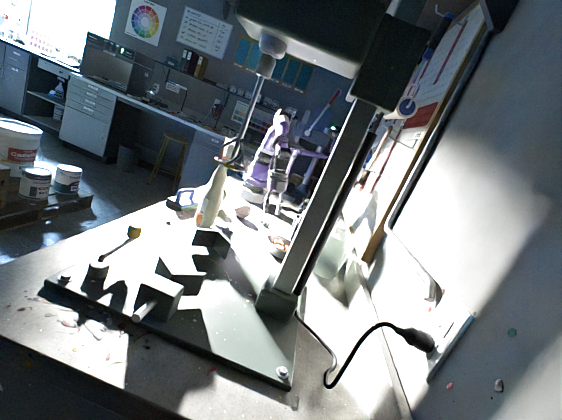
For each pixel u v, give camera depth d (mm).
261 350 496
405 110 786
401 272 621
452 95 697
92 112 3460
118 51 3353
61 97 4149
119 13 3726
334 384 451
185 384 398
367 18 440
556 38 443
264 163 1351
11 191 2079
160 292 454
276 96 3736
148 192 3387
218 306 559
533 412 261
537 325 290
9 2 5755
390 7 1023
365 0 435
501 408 290
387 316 600
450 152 630
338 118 3710
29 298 426
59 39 5832
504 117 490
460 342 378
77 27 5738
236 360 455
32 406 415
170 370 409
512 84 507
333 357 562
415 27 452
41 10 5743
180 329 469
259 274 736
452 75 733
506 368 303
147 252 632
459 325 384
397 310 571
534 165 381
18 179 2266
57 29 5792
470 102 635
